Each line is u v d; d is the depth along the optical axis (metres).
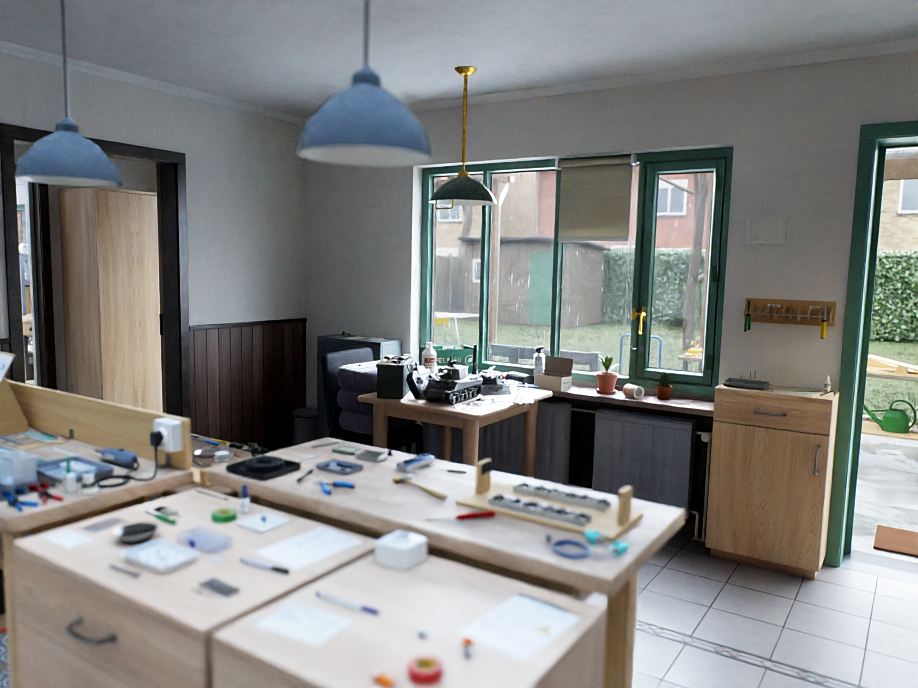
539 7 2.954
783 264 3.652
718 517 3.644
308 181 5.415
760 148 3.666
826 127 3.495
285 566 1.606
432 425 4.840
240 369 5.053
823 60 3.469
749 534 3.567
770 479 3.491
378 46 3.534
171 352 4.676
